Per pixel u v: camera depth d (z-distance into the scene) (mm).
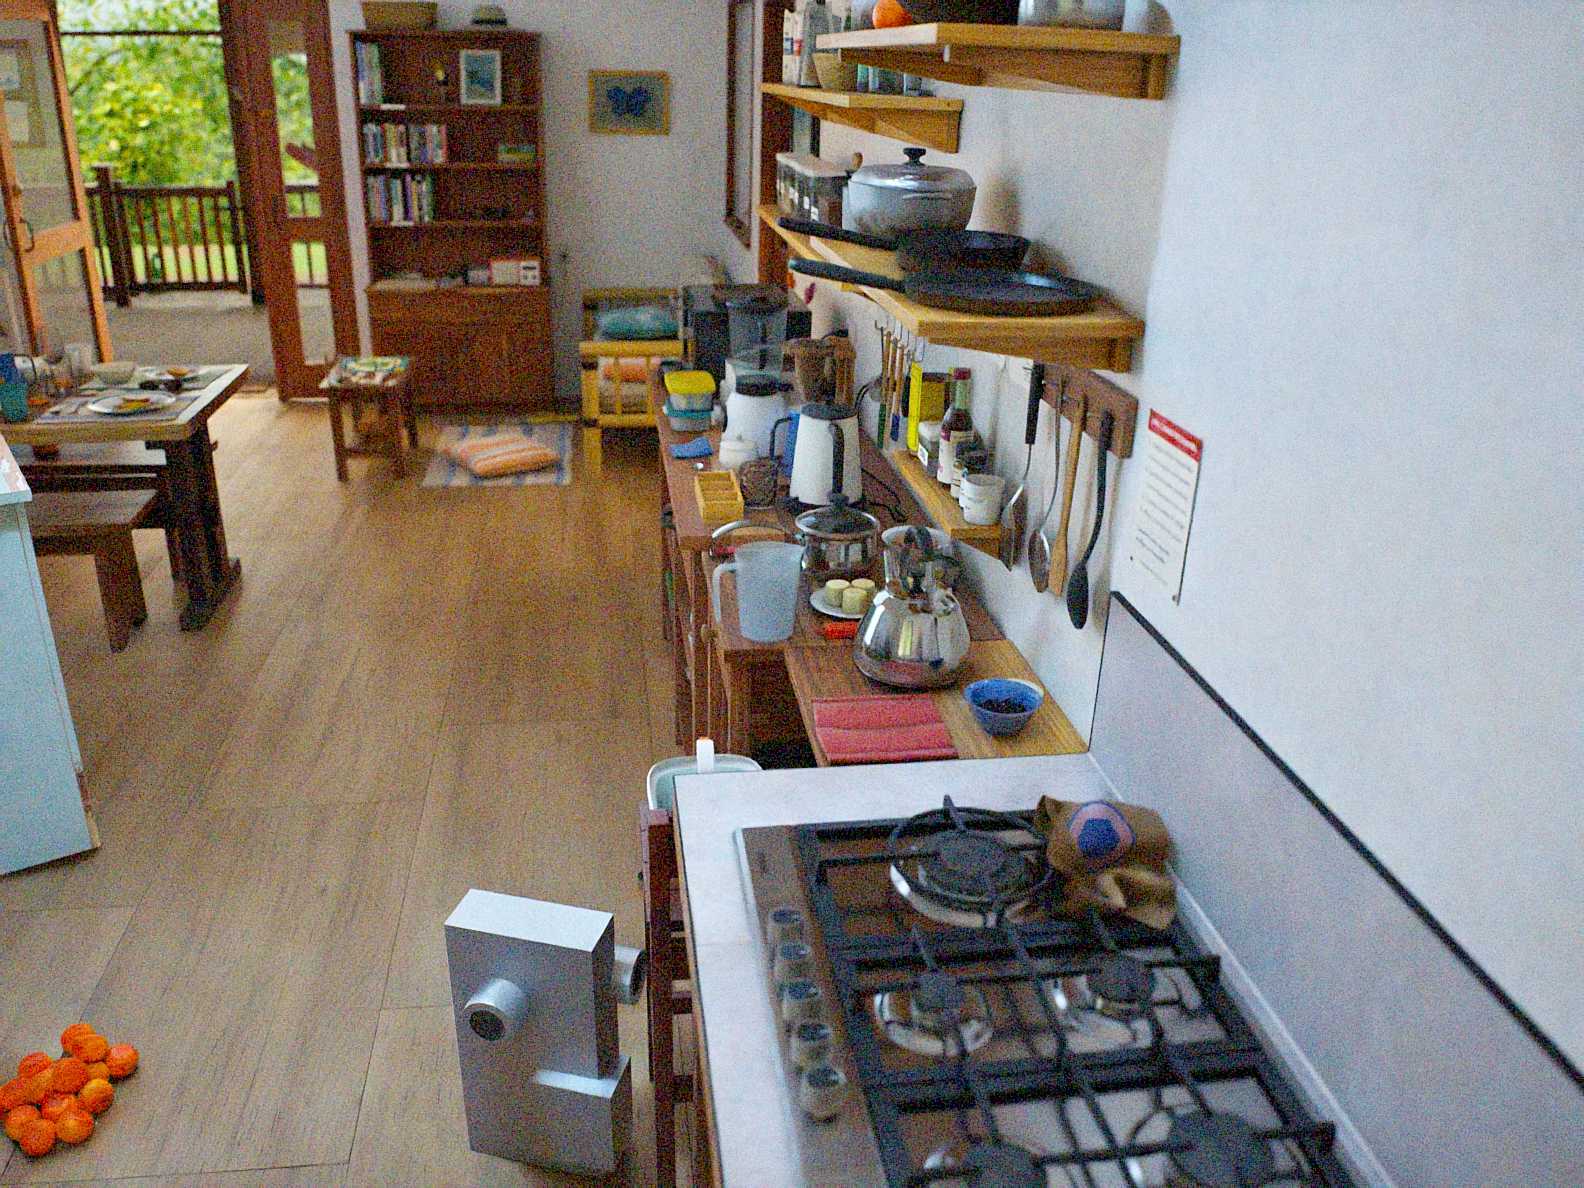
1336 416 1183
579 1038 2043
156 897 2847
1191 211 1459
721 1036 1264
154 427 3748
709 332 3431
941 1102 1181
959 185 2076
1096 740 1780
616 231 6835
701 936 1409
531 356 6644
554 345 7031
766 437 3011
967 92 2315
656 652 4114
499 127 6521
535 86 6467
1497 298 956
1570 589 893
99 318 6534
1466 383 997
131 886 2880
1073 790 1716
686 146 6711
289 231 6586
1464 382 1000
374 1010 2535
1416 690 1076
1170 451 1534
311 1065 2388
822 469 2620
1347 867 1168
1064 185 1854
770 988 1320
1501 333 954
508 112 6498
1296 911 1260
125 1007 2510
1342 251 1161
